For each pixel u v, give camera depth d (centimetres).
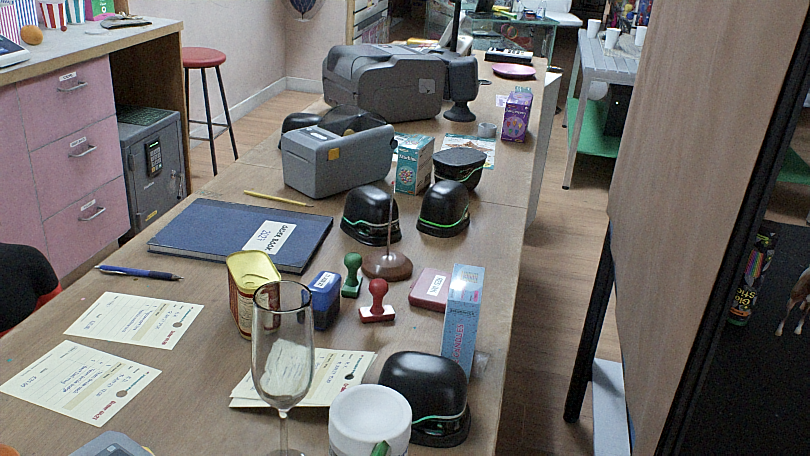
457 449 72.9
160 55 297.7
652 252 107.4
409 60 168.8
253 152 148.9
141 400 76.1
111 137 256.5
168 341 86.0
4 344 83.2
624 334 117.4
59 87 224.1
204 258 105.3
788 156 397.9
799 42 60.6
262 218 116.3
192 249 104.7
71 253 244.6
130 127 280.0
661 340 92.1
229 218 115.3
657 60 133.7
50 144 224.4
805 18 60.3
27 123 212.6
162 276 98.7
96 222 256.1
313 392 76.0
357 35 519.8
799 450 98.4
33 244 224.4
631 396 103.2
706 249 74.8
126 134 272.2
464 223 121.6
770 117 63.6
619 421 178.8
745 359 118.0
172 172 305.8
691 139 92.7
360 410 61.0
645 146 132.7
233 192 128.9
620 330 120.6
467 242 117.3
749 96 68.6
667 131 109.4
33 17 240.6
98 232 258.4
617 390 190.4
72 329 86.8
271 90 504.7
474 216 127.3
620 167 163.3
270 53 495.0
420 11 892.5
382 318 93.2
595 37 432.7
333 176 128.3
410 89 172.3
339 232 117.1
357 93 164.2
